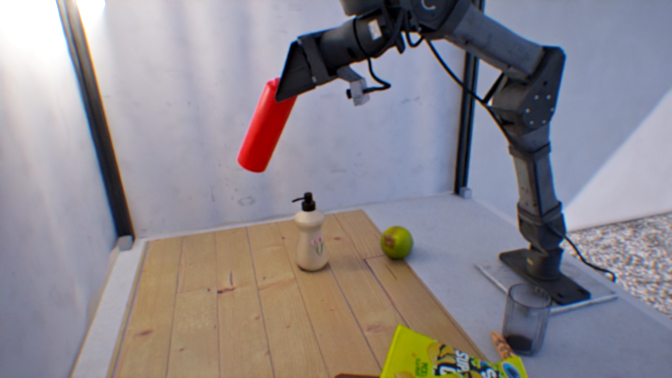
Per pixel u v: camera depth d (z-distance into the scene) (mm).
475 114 2059
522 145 713
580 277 864
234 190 1141
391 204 1256
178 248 1044
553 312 775
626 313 775
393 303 820
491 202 2289
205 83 1028
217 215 1159
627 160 2469
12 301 556
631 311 780
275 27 1017
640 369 653
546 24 1991
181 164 1073
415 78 1169
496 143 2157
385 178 1254
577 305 787
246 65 1035
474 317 776
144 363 692
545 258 825
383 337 733
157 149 1047
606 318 764
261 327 766
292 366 677
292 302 831
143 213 1084
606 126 2327
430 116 1212
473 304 811
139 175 1049
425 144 1244
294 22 1021
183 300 847
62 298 698
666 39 2227
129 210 1073
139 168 1044
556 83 661
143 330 767
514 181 2282
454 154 1294
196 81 1020
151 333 759
